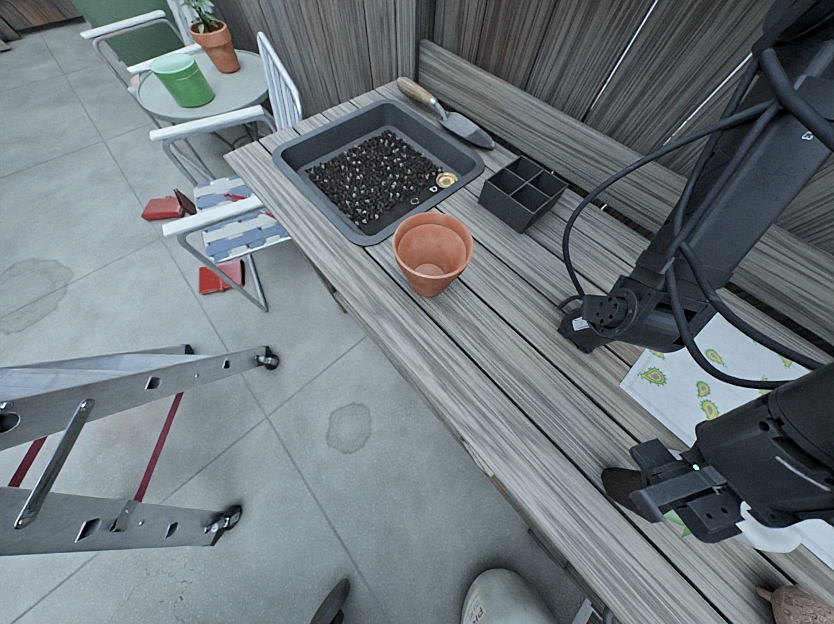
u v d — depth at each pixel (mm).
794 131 172
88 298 1291
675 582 256
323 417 1082
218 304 1296
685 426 318
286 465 1005
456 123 579
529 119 495
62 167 1695
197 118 965
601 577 256
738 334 375
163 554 883
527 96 478
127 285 1329
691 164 407
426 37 614
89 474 975
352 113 586
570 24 412
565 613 846
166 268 1379
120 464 992
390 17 655
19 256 1388
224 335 1226
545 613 667
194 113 977
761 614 248
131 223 1507
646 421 320
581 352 357
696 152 395
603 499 284
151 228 1494
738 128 197
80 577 853
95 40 1244
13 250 1404
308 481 984
